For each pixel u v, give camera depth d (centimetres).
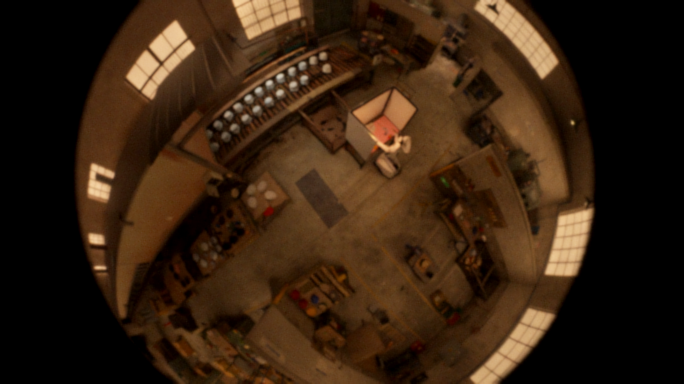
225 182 397.8
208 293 327.0
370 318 325.0
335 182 415.0
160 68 191.6
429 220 388.5
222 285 340.0
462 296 320.0
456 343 186.0
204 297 320.7
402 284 348.5
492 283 281.8
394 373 196.9
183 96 138.7
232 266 357.9
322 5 403.7
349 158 429.8
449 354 164.3
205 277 315.0
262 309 253.9
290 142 441.9
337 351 229.4
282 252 372.9
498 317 149.0
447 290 333.0
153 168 141.6
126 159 133.1
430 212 393.6
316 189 411.0
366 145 291.4
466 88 514.5
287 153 434.2
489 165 210.1
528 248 143.3
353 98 477.2
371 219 392.6
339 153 433.2
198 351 216.6
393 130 362.1
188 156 196.2
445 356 166.9
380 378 178.9
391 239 379.7
